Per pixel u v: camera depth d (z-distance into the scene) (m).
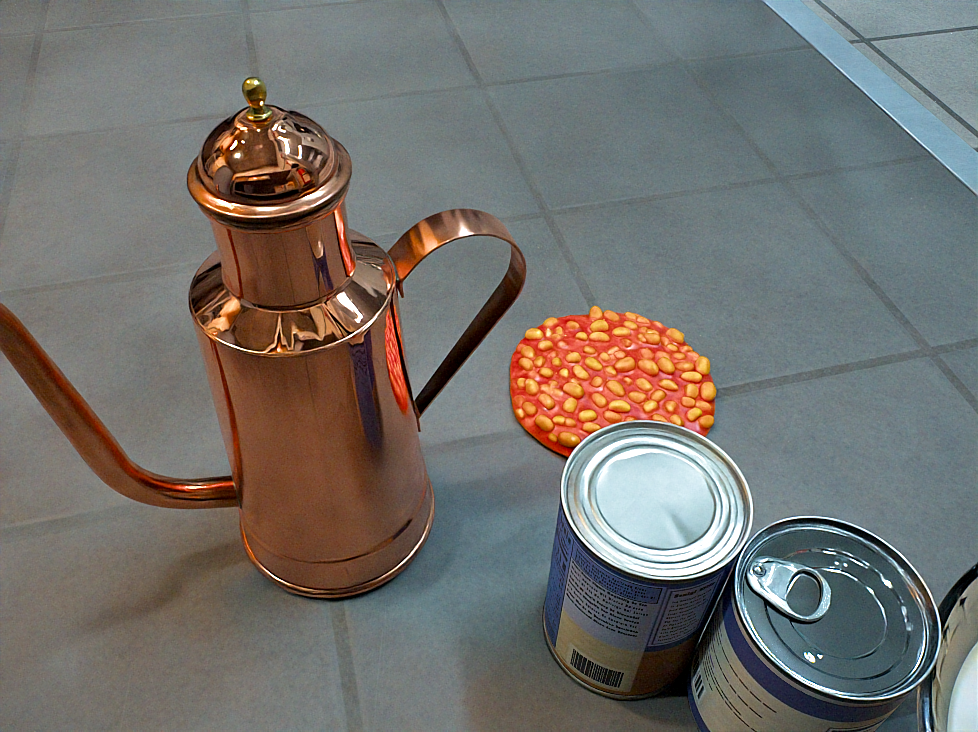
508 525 0.456
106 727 0.380
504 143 0.711
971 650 0.394
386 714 0.386
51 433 0.493
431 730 0.381
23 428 0.495
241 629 0.413
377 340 0.330
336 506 0.376
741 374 0.534
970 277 0.602
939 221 0.646
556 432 0.490
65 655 0.403
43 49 0.809
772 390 0.525
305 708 0.387
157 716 0.384
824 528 0.346
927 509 0.467
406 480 0.401
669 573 0.313
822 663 0.307
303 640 0.410
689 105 0.758
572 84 0.780
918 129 0.733
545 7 0.889
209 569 0.435
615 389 0.505
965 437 0.502
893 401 0.521
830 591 0.325
